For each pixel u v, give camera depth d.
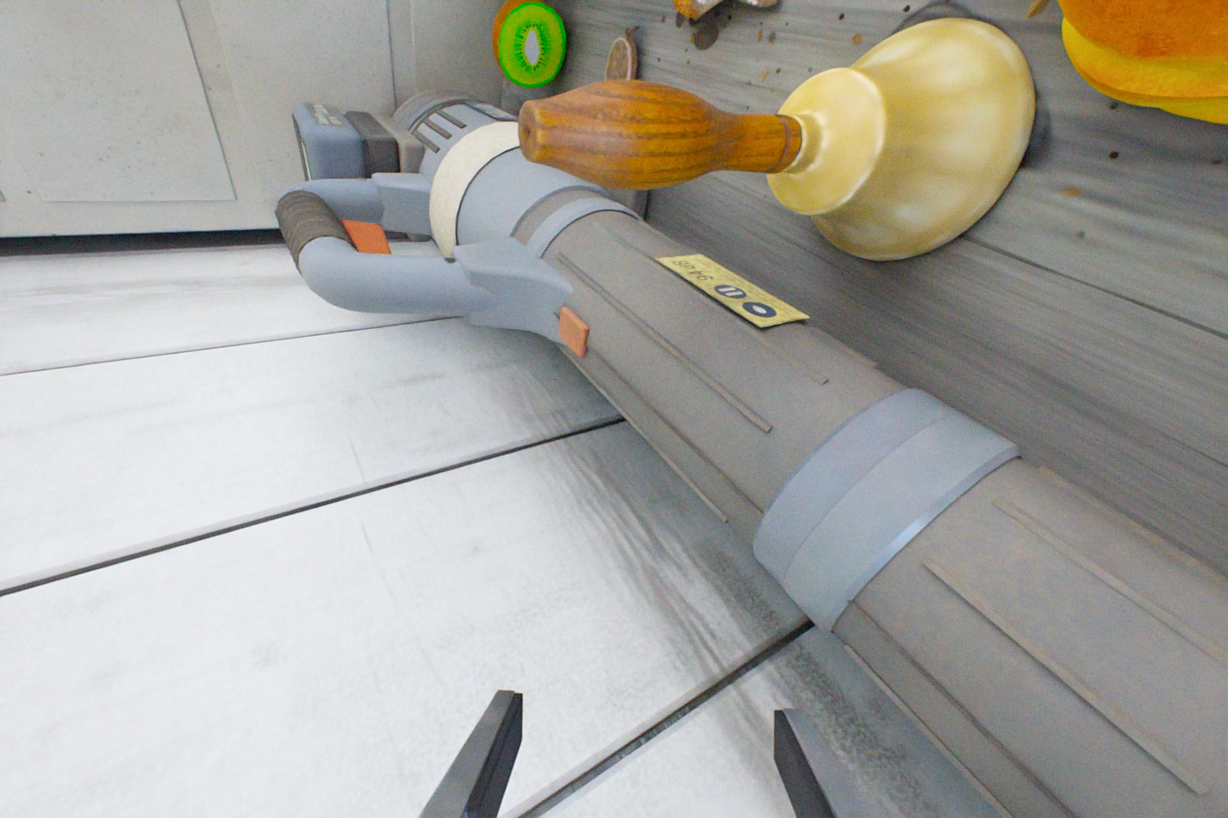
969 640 0.106
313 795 0.176
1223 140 0.125
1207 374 0.135
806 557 0.133
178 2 0.369
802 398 0.145
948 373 0.191
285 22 0.404
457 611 0.237
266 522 0.260
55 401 0.300
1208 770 0.082
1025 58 0.153
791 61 0.219
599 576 0.264
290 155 0.460
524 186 0.267
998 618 0.102
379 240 0.262
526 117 0.111
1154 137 0.134
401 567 0.250
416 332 0.422
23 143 0.372
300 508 0.273
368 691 0.205
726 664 0.238
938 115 0.152
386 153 0.339
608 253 0.218
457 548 0.264
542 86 0.412
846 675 0.243
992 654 0.103
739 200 0.260
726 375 0.161
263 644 0.212
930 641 0.111
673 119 0.117
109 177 0.407
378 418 0.333
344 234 0.250
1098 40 0.115
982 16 0.160
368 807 0.176
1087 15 0.114
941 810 0.204
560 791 0.197
